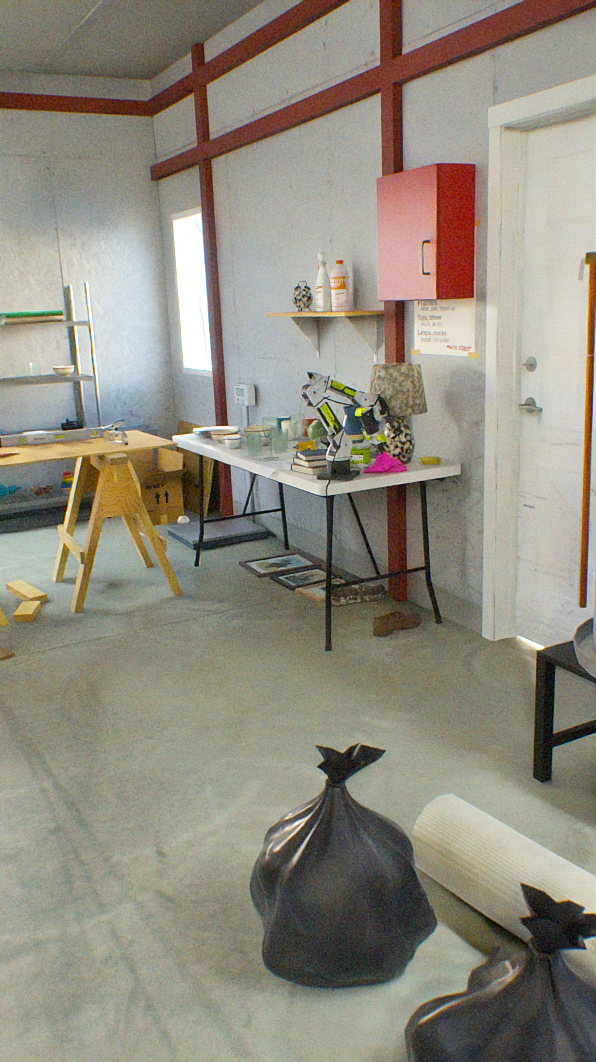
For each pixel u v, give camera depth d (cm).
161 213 643.8
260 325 531.3
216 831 253.3
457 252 348.9
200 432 475.4
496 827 213.7
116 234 634.3
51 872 238.4
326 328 463.8
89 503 662.7
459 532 390.8
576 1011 138.8
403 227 360.7
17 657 386.2
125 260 641.1
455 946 205.0
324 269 432.7
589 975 182.9
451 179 340.6
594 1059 134.1
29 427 634.5
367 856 192.3
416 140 374.0
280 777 280.2
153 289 655.0
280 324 508.5
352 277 434.1
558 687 334.2
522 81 316.4
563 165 319.3
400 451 379.8
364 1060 175.8
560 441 342.4
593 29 286.2
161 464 633.4
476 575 385.0
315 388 344.9
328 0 405.9
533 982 140.1
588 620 271.3
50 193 608.1
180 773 285.3
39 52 543.1
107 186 624.5
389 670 355.8
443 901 220.2
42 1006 193.0
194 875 234.4
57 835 254.9
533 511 362.0
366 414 360.5
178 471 593.6
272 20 452.6
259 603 440.7
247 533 551.9
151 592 464.8
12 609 448.2
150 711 329.5
